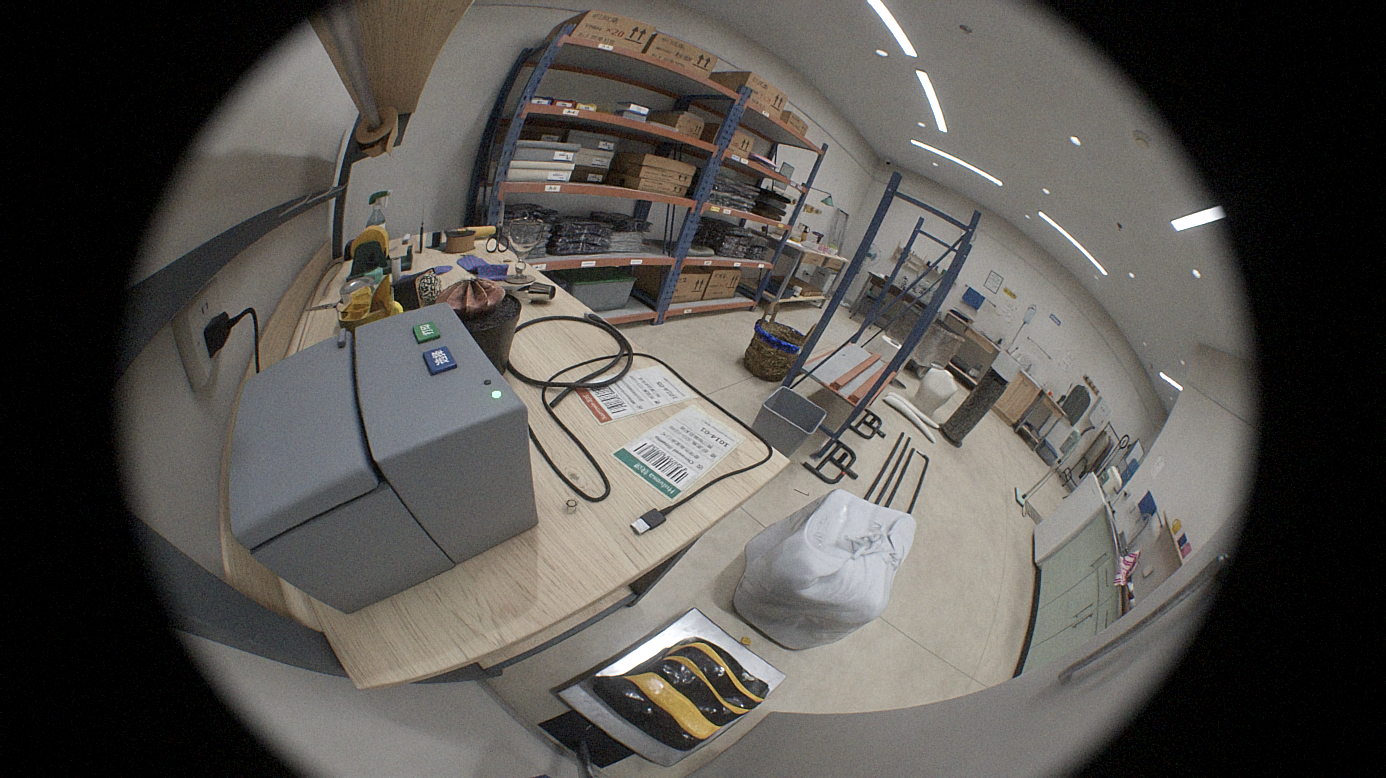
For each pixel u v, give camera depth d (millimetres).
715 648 656
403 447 111
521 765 145
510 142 831
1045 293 2516
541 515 257
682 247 1959
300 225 234
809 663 765
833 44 765
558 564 227
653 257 1878
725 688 551
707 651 628
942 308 3927
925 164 2632
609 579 229
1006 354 1736
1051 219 1339
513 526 218
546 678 573
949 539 1362
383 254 481
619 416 380
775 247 2970
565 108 830
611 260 1675
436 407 134
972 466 2065
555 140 1127
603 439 347
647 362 486
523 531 240
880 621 926
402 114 331
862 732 258
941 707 181
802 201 2350
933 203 3281
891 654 787
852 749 210
